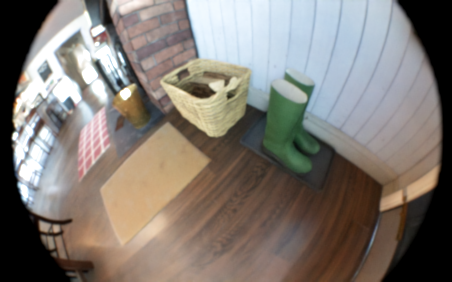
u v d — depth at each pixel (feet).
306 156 1.807
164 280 0.882
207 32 2.131
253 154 2.118
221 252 1.239
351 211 1.192
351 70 0.995
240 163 2.046
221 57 2.456
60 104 4.970
